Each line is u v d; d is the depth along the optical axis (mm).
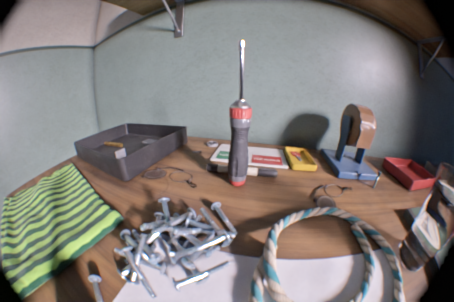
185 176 275
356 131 230
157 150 317
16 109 185
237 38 357
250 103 419
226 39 366
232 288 93
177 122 508
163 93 484
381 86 258
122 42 452
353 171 238
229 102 435
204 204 206
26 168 256
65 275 57
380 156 327
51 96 356
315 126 383
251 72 385
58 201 142
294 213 167
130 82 508
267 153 365
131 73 492
